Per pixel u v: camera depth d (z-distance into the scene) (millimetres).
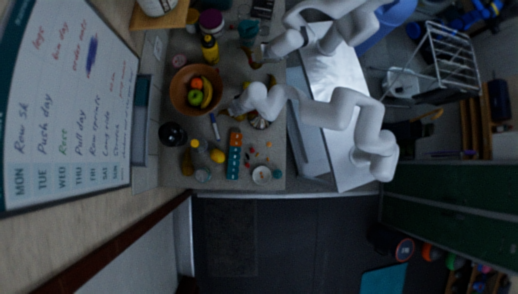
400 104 2242
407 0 1220
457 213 1155
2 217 202
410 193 1679
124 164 710
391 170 824
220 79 1063
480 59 2304
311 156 1849
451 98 1482
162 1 606
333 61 1238
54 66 338
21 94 256
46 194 329
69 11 344
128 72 702
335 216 2098
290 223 2052
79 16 384
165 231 1515
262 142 1151
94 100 512
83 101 462
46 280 286
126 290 815
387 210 1980
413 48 2317
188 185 1103
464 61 2428
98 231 532
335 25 994
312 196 2084
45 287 265
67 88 393
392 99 2234
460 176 1167
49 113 340
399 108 2238
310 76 1218
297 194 2071
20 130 261
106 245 545
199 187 1108
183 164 1059
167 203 1235
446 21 2441
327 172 2113
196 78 1081
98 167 543
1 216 200
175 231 1786
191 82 1079
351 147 1219
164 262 1425
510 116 1658
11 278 195
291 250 2039
